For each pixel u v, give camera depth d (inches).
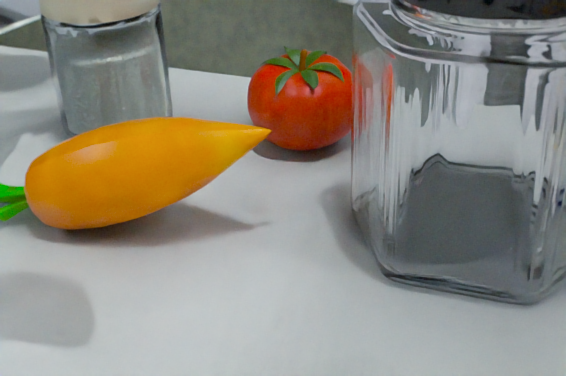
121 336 11.89
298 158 16.36
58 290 12.88
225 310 12.33
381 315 12.12
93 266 13.40
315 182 15.53
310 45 50.26
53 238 14.15
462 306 12.24
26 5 82.07
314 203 14.88
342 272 13.06
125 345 11.72
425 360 11.27
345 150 16.59
